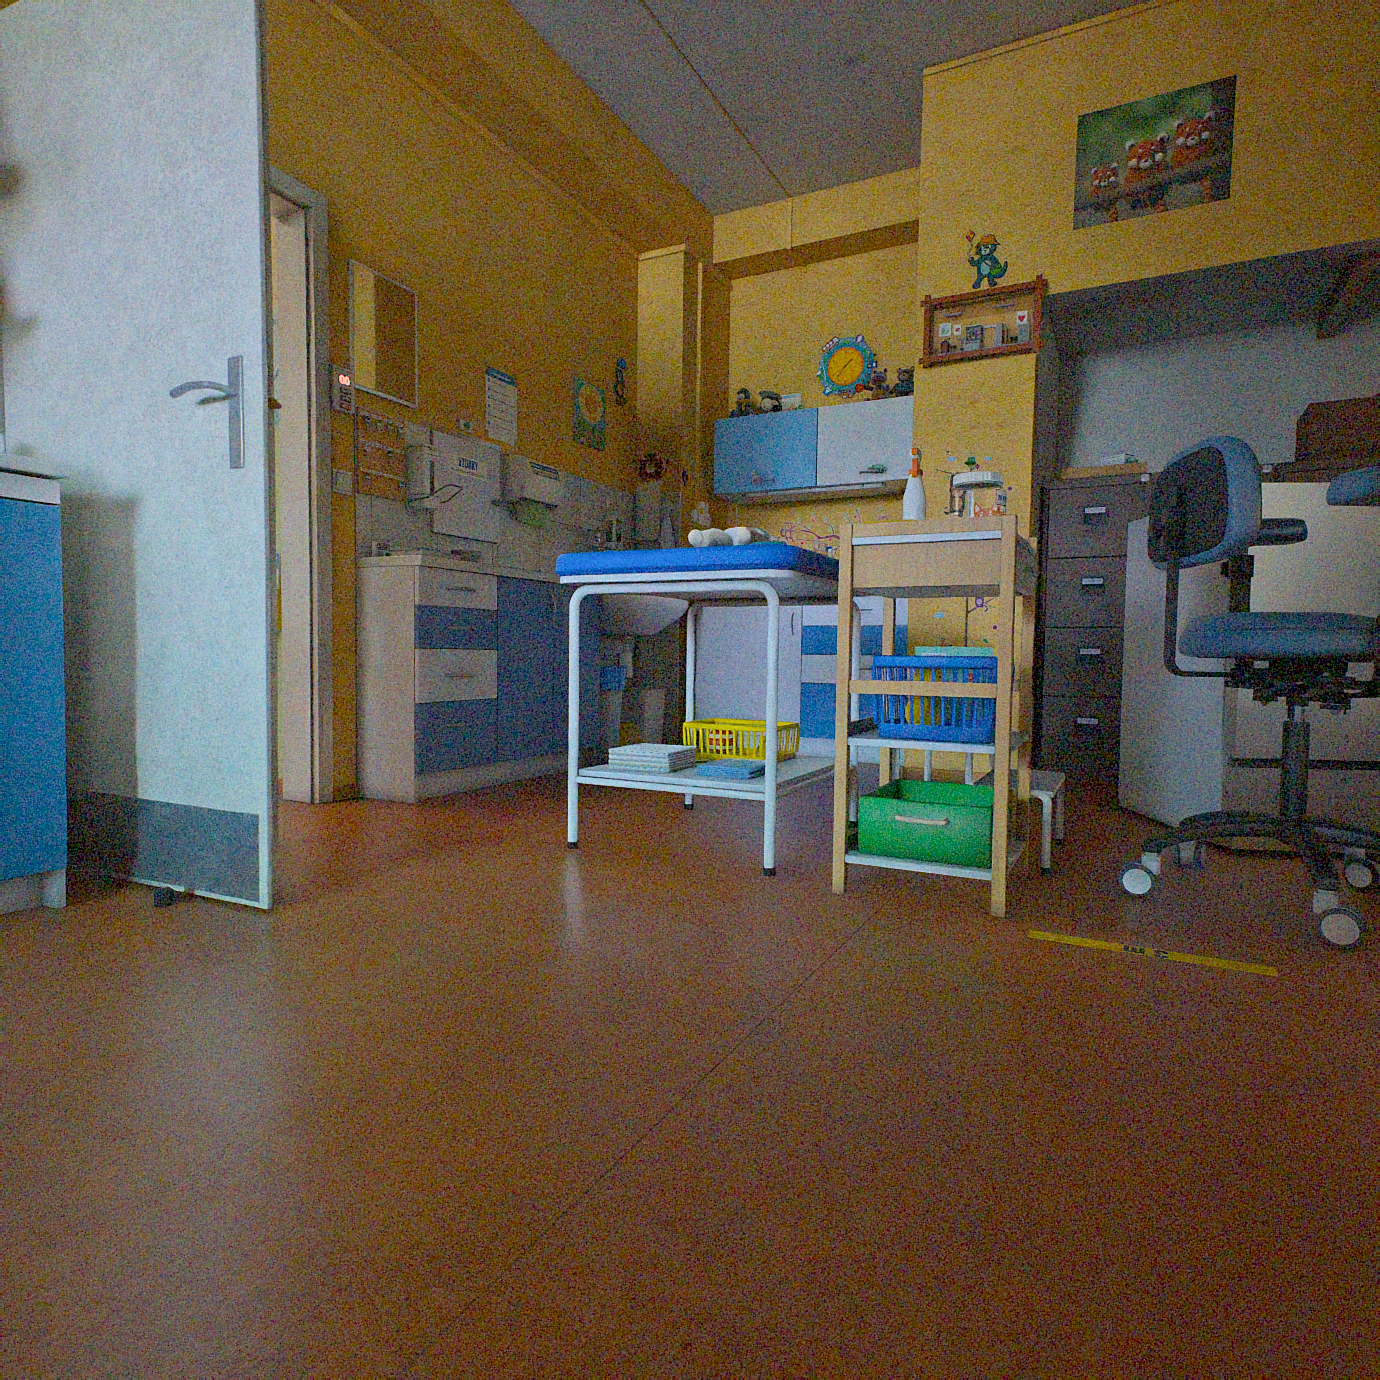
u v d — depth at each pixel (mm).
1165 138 3336
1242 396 4066
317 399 2982
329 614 3051
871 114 4036
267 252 1763
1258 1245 828
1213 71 3263
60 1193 883
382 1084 1099
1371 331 3849
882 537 1912
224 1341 698
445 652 3148
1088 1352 697
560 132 3698
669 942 1639
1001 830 1816
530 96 3509
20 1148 960
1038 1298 753
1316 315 3889
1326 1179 935
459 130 3564
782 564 2061
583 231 4346
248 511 1774
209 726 1853
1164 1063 1187
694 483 4881
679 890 1995
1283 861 2380
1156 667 2878
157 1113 1030
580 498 4380
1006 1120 1034
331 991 1391
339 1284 758
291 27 2877
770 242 4826
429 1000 1359
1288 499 2383
